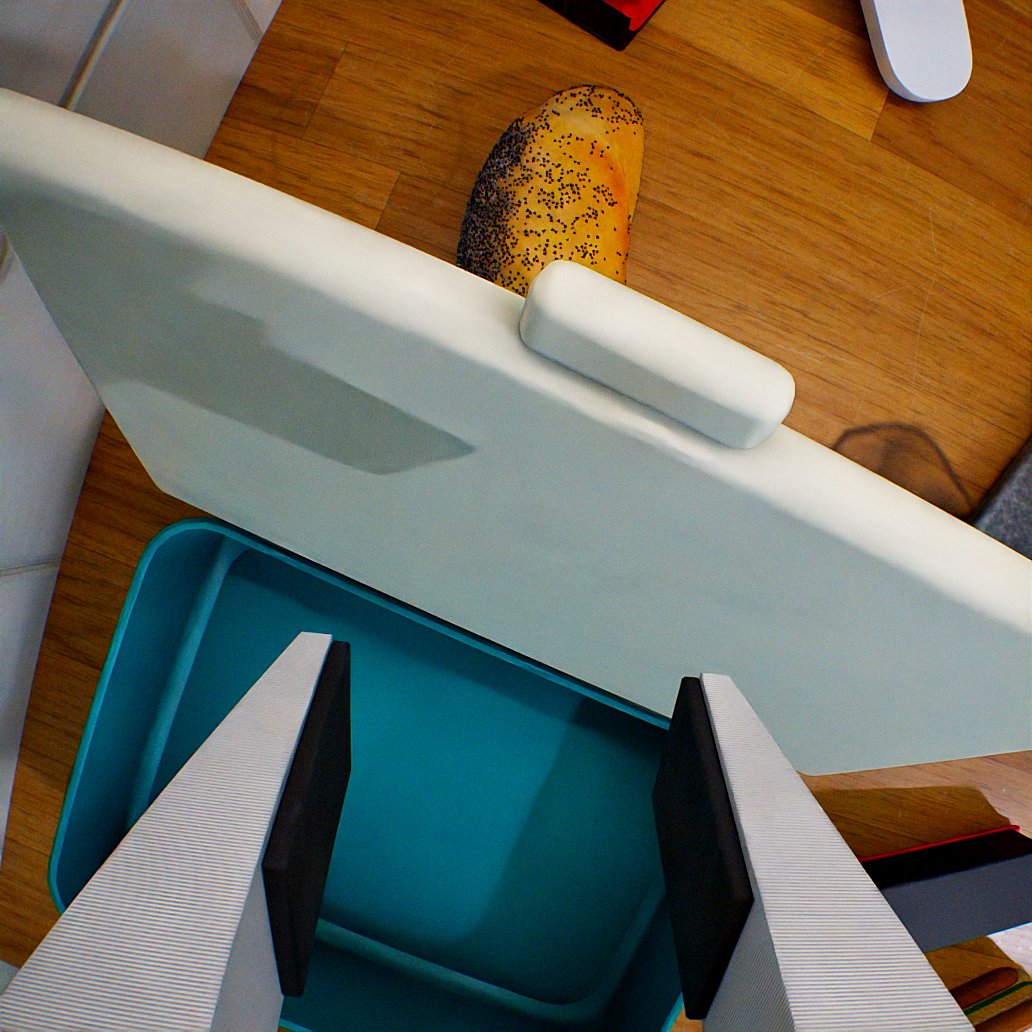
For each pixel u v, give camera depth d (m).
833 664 0.155
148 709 0.270
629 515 0.127
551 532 0.144
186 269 0.101
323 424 0.134
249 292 0.102
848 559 0.115
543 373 0.101
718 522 0.119
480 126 0.276
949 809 0.337
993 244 0.308
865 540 0.110
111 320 0.123
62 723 0.282
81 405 0.251
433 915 0.308
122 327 0.124
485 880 0.309
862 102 0.294
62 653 0.279
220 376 0.130
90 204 0.092
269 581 0.284
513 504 0.138
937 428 0.315
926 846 0.327
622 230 0.258
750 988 0.070
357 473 0.150
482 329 0.099
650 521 0.126
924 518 0.111
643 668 0.203
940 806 0.337
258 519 0.203
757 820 0.079
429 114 0.273
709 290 0.296
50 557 0.265
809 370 0.305
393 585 0.214
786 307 0.301
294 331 0.108
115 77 0.190
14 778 0.281
